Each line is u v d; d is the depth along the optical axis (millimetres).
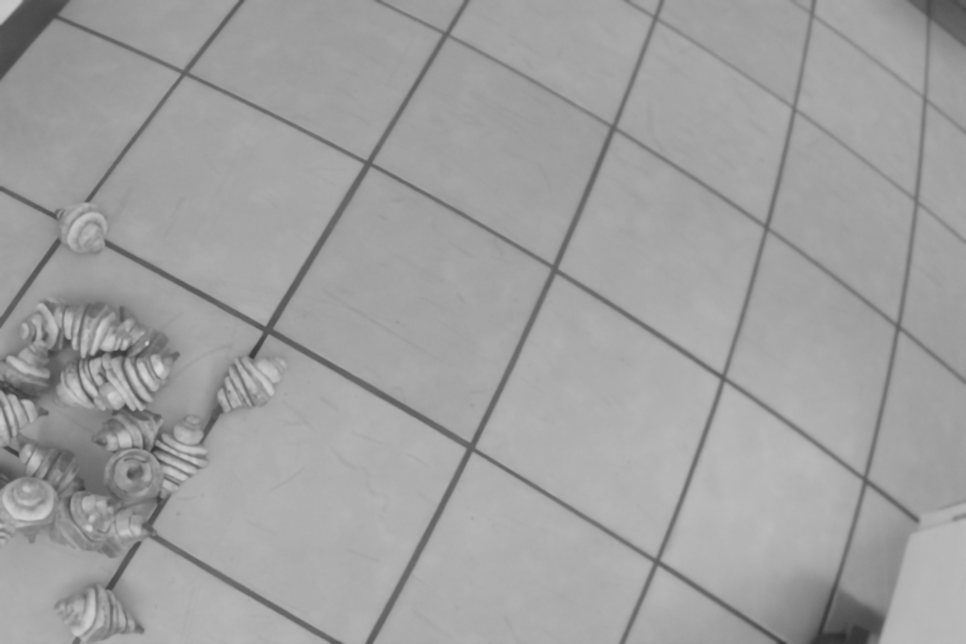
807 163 1256
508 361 1156
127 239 1201
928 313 1187
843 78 1313
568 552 1090
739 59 1311
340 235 1202
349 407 1139
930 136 1288
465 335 1165
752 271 1199
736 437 1129
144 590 1080
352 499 1109
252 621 1070
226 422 1134
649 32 1319
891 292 1195
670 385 1149
